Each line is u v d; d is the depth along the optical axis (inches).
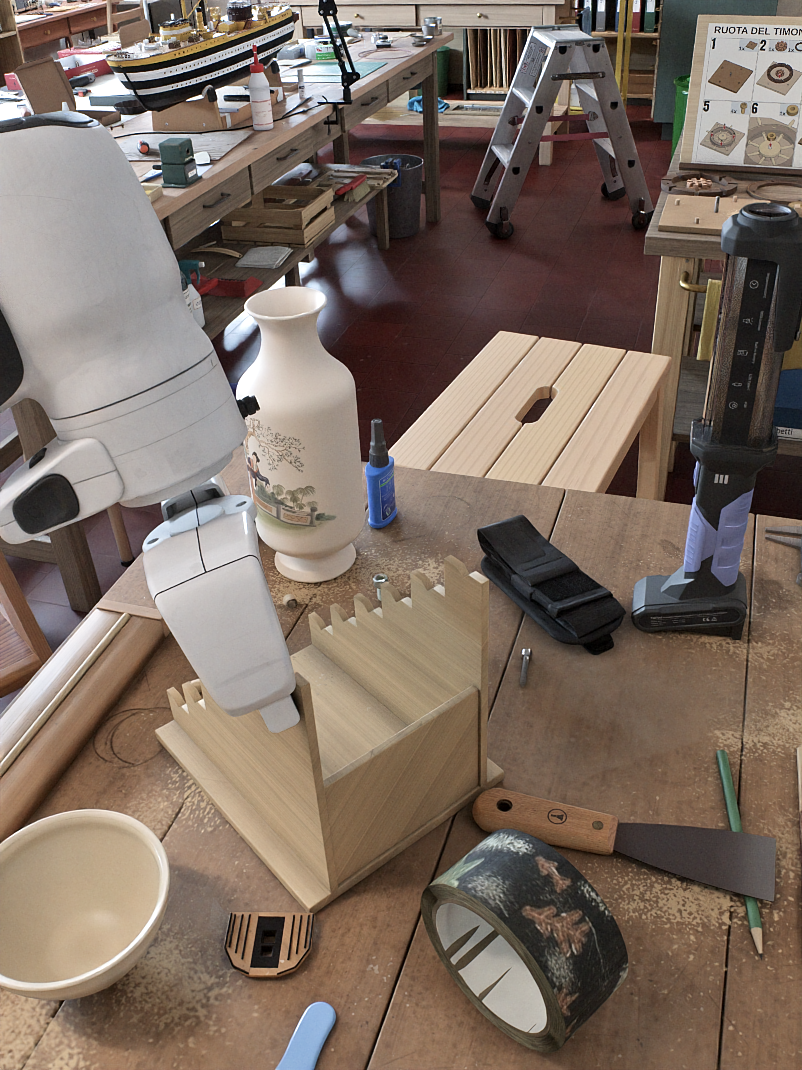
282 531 33.65
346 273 155.29
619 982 20.47
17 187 16.21
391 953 23.45
